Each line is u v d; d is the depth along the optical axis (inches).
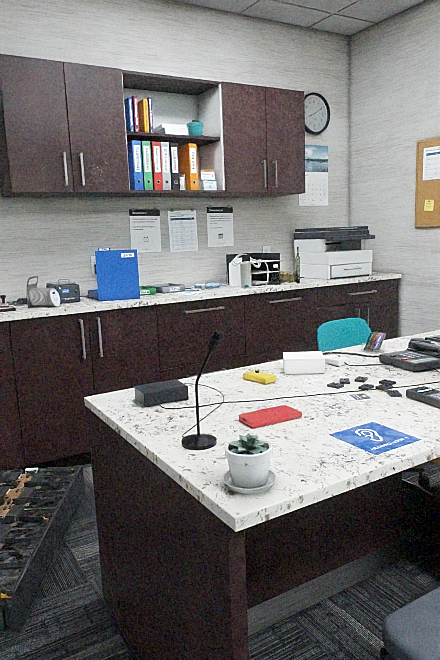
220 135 135.11
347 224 176.04
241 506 41.10
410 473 109.73
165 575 53.34
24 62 108.98
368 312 153.40
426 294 153.71
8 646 67.22
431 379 72.83
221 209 151.24
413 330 159.25
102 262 119.33
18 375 107.73
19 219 124.44
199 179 136.53
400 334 163.64
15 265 125.32
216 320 129.72
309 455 49.89
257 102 137.95
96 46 128.11
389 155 158.84
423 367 76.71
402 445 51.21
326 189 169.42
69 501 94.97
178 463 49.31
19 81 108.98
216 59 144.45
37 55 121.79
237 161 137.24
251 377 75.26
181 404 66.45
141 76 123.40
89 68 115.62
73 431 115.10
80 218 131.55
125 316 117.68
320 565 71.90
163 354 123.64
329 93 165.24
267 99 139.35
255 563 66.00
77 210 130.93
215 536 42.65
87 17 126.21
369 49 160.31
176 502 48.62
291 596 70.18
